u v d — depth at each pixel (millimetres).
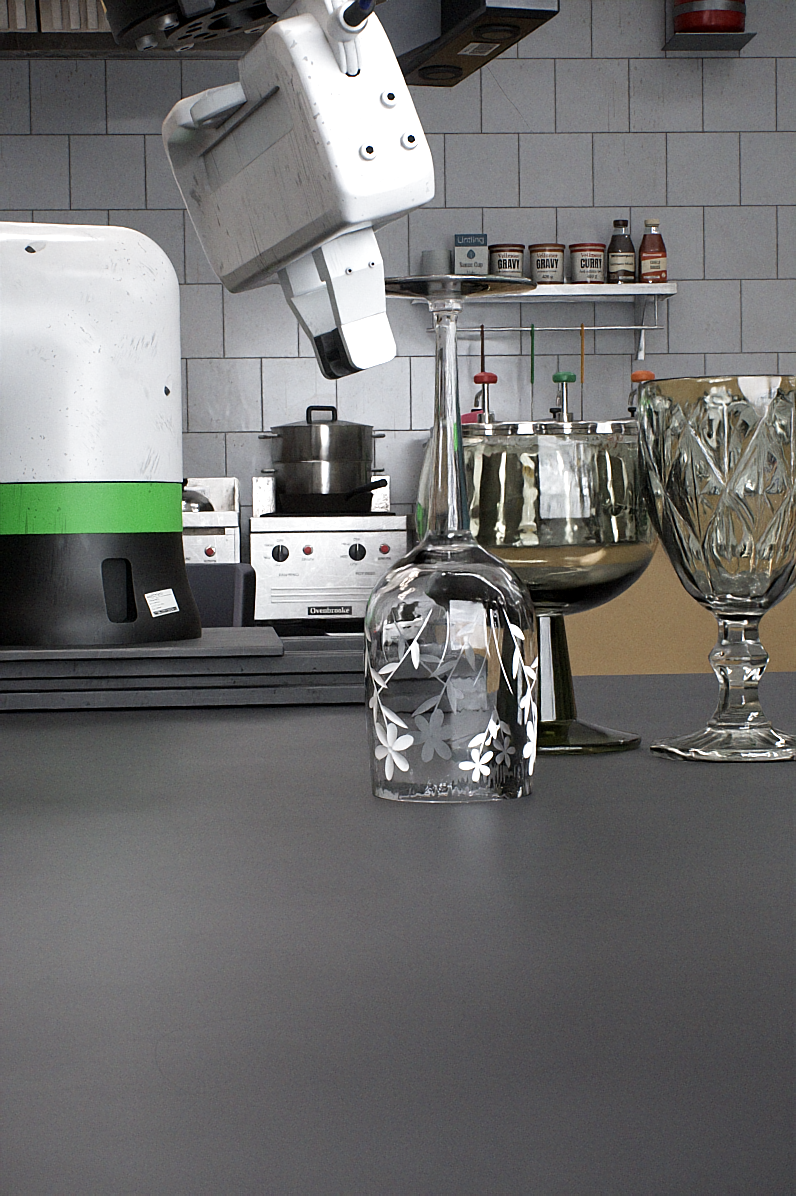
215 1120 412
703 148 6450
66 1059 460
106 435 1372
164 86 6356
